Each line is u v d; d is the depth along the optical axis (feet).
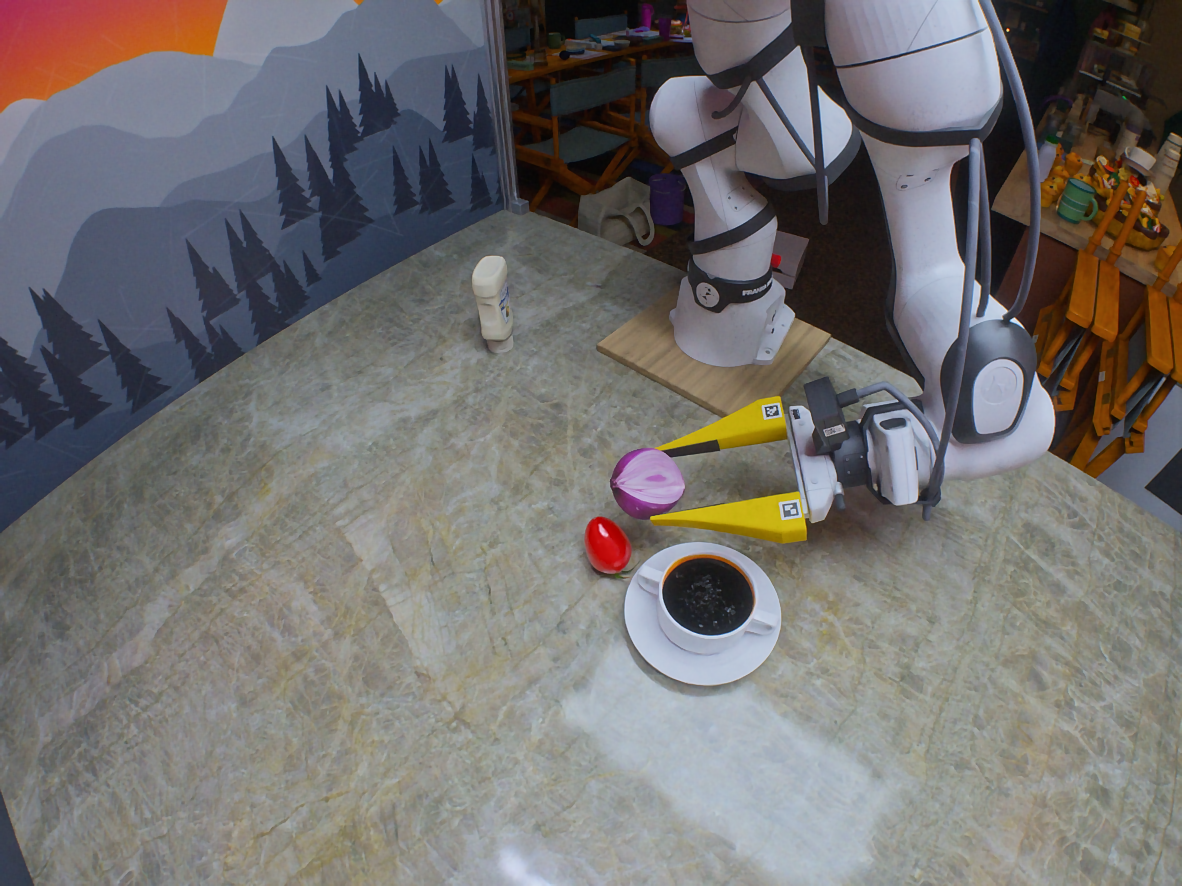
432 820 1.518
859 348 7.659
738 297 2.506
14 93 1.436
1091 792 1.430
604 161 12.074
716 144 2.039
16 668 1.699
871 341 7.770
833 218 10.343
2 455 2.037
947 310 1.416
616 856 1.459
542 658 1.878
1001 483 2.330
